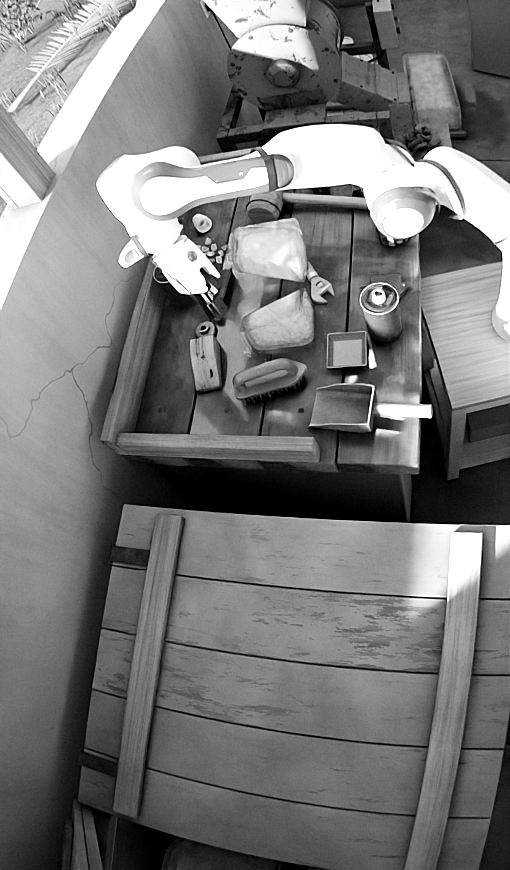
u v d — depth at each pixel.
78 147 1.140
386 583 0.998
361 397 1.141
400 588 0.986
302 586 1.044
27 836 0.898
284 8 1.235
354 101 1.576
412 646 0.936
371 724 0.897
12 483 0.997
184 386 1.292
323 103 1.542
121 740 0.996
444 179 0.841
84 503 1.223
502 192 0.866
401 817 0.802
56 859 0.969
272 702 0.968
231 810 0.894
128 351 1.269
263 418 1.199
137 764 0.966
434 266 2.103
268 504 1.689
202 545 1.139
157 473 1.555
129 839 1.042
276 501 1.639
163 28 1.436
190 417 1.256
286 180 0.816
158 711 1.020
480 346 1.283
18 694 0.963
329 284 1.268
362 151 0.806
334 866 0.790
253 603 1.059
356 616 0.990
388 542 1.028
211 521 1.155
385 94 1.544
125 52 1.295
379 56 1.658
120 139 1.294
